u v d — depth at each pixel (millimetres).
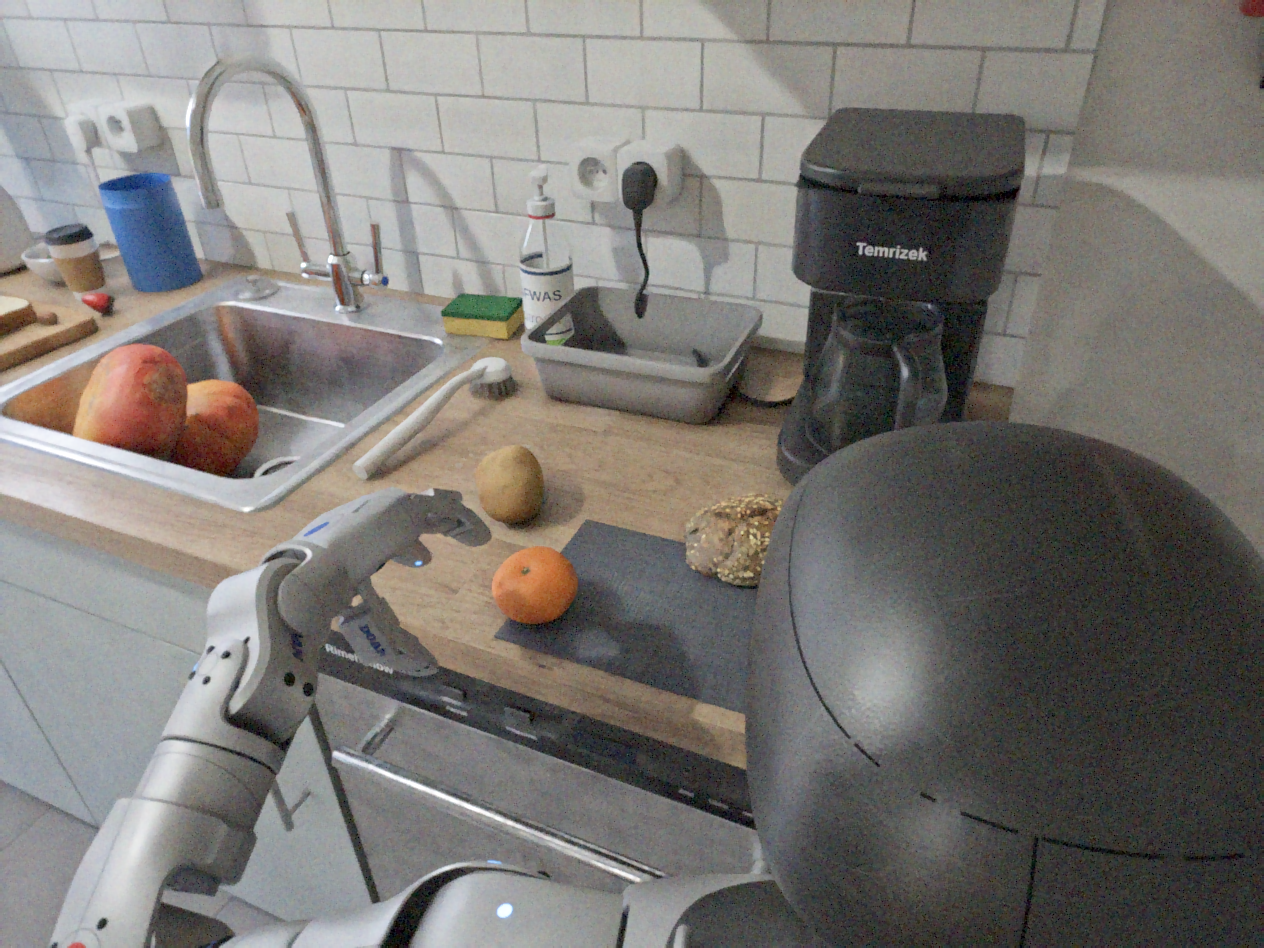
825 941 152
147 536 853
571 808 835
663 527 840
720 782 715
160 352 1076
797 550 189
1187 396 982
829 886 149
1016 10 857
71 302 1365
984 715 139
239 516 876
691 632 719
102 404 1022
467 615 746
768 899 299
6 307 1228
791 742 160
